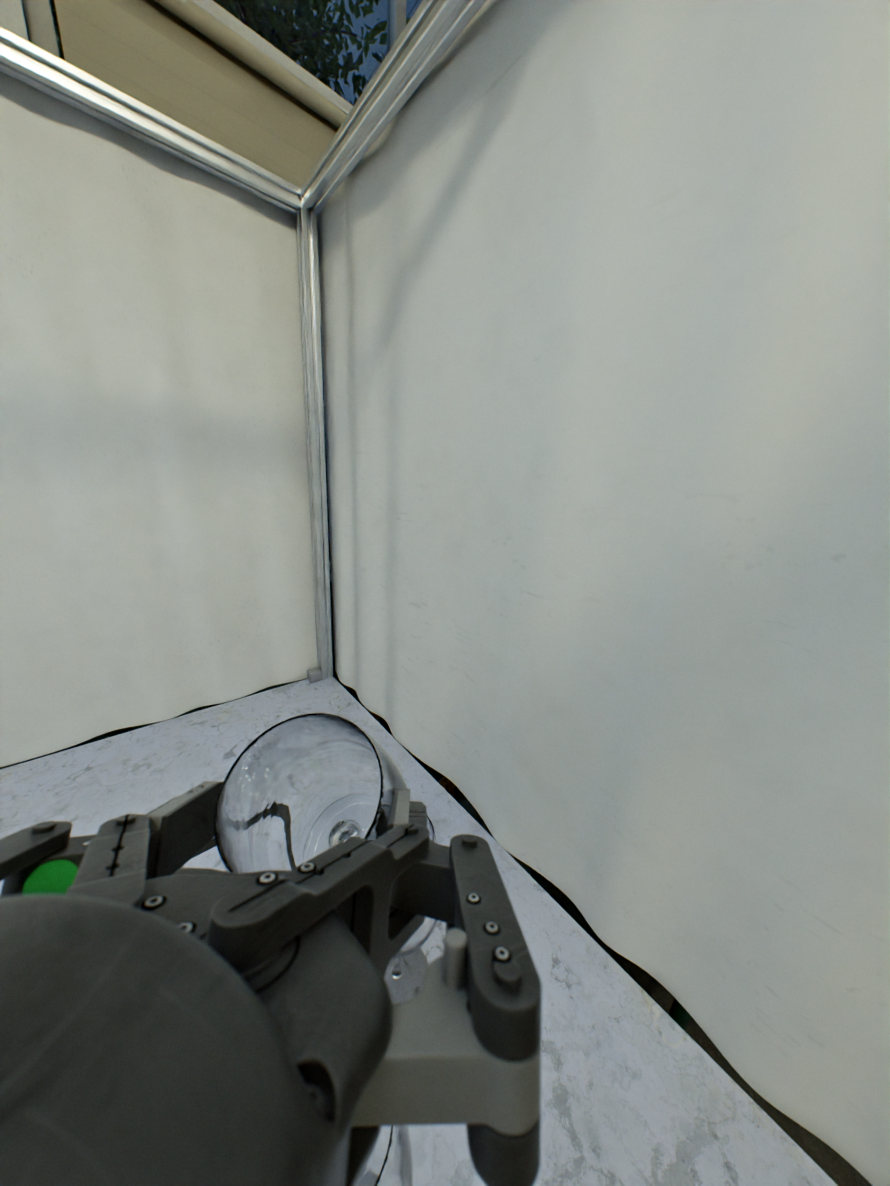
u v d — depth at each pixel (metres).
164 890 0.084
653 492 0.329
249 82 1.057
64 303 0.552
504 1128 0.057
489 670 0.528
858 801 0.255
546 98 0.350
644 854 0.383
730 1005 0.342
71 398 0.578
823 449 0.249
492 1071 0.059
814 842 0.277
